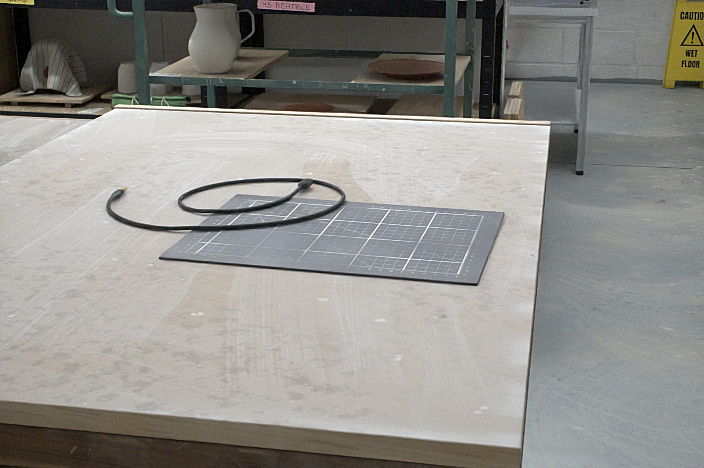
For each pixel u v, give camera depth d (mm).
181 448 733
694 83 6922
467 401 745
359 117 1619
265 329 863
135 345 834
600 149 5318
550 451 2527
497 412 730
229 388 764
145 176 1304
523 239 1077
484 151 1422
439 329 863
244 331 860
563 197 4524
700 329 3208
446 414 727
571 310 3347
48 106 3677
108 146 1448
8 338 847
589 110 6203
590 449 2537
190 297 929
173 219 1140
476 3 3212
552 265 3734
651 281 3587
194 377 781
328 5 3296
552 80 7082
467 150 1427
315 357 813
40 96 3688
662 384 2861
